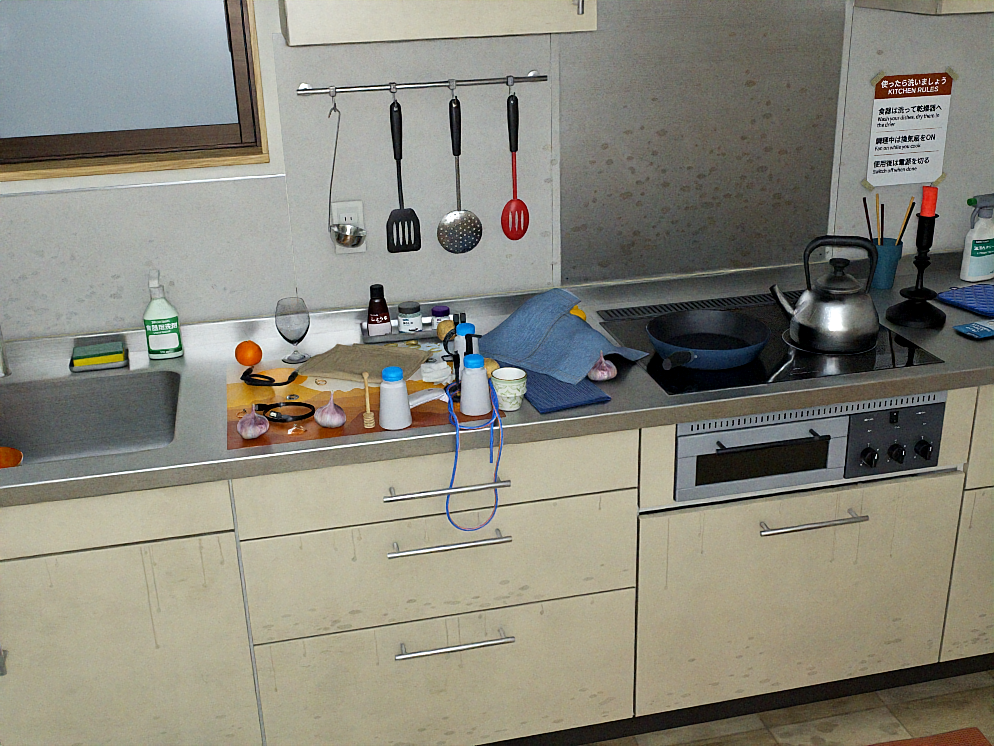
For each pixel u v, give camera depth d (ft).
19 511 6.271
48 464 6.383
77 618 6.587
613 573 7.339
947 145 9.079
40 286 7.862
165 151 8.021
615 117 8.360
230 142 8.088
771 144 8.722
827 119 8.753
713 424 7.085
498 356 7.722
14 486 6.146
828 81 8.641
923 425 7.461
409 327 8.155
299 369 7.650
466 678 7.376
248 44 7.851
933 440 7.525
